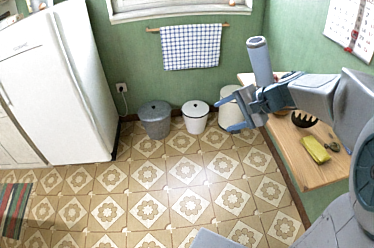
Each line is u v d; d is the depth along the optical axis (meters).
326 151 0.545
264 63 0.681
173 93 1.738
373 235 0.079
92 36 1.175
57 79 0.869
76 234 1.082
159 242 1.074
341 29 0.623
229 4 1.249
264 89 0.445
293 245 0.214
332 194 0.818
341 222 0.129
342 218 0.130
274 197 1.253
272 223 1.117
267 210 1.188
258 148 1.588
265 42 0.635
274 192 1.282
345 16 0.573
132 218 1.192
